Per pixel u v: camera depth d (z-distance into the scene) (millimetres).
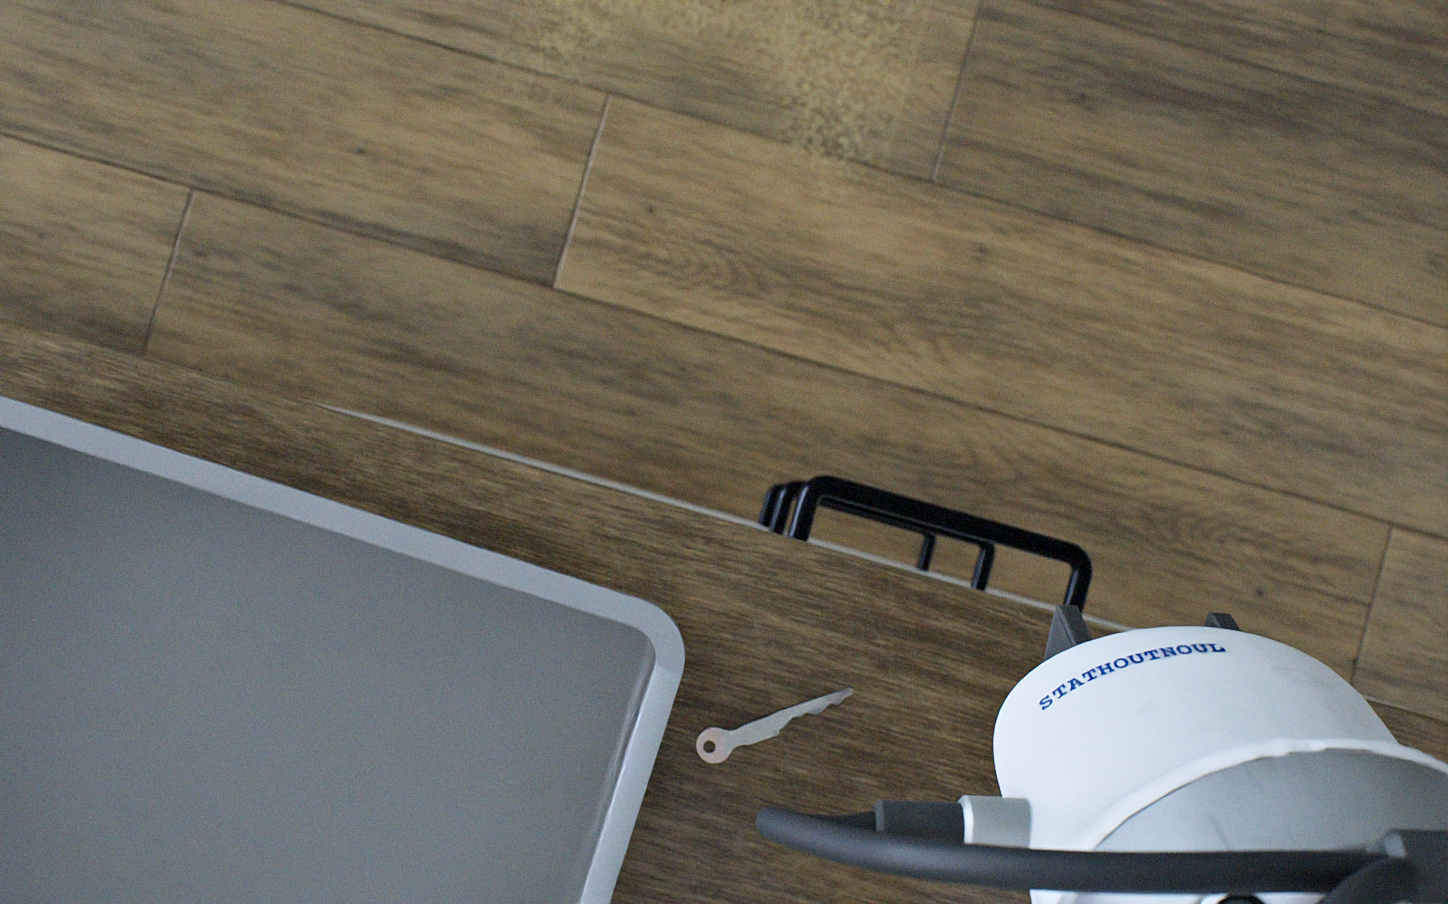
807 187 1301
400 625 484
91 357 490
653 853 485
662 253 1297
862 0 1308
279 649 484
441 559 414
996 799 233
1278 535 1293
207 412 489
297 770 482
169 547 484
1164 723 226
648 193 1299
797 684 488
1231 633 251
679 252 1297
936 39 1307
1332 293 1302
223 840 481
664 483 1289
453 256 1295
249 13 1301
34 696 482
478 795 482
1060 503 1292
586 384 1292
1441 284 1304
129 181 1295
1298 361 1300
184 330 1290
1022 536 602
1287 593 1292
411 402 1290
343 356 1291
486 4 1304
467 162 1298
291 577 484
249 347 1290
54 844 480
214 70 1299
